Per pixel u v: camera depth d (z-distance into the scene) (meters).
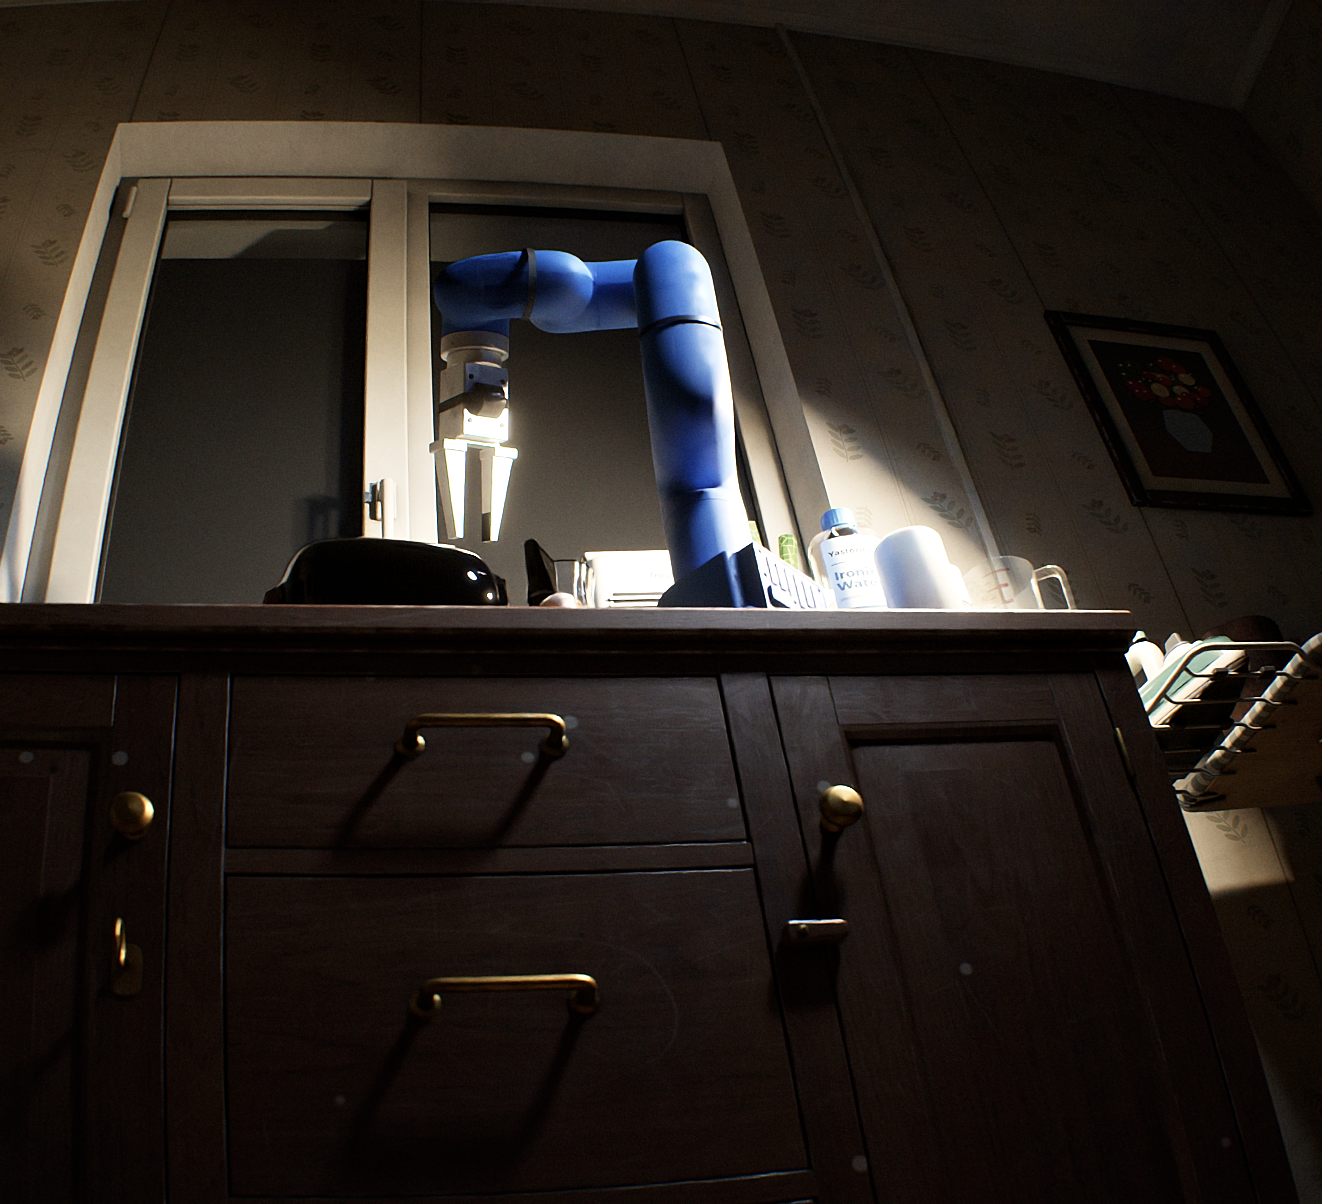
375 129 2.357
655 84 2.585
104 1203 0.781
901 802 1.102
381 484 1.879
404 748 1.044
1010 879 1.071
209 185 2.315
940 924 1.035
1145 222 2.623
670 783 1.073
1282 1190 0.921
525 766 1.059
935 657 1.199
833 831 1.069
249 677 1.061
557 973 0.956
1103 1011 1.008
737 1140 0.898
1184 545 2.024
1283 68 2.916
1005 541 1.952
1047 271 2.420
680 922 0.998
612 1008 0.946
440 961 0.945
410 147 2.401
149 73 2.357
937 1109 0.943
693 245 2.471
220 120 2.284
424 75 2.474
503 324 1.565
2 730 0.987
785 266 2.267
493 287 1.498
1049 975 1.021
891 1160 0.905
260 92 2.359
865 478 1.978
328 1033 0.894
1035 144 2.731
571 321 1.547
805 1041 0.953
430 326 2.205
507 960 0.955
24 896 0.907
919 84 2.798
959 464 2.020
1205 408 2.242
